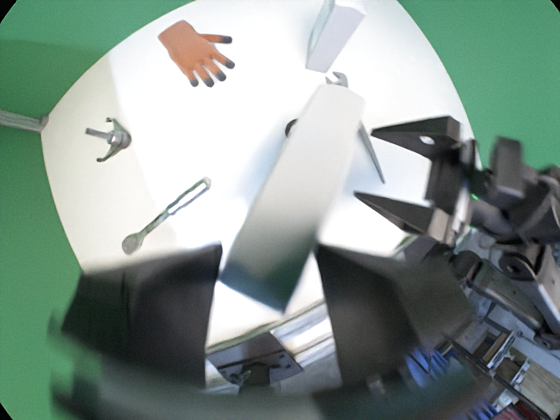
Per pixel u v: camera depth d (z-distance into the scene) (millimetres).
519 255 117
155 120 328
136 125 322
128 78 298
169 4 251
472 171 122
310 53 308
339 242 418
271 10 320
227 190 371
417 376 1335
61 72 189
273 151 373
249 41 330
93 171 316
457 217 127
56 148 278
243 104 352
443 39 328
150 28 279
